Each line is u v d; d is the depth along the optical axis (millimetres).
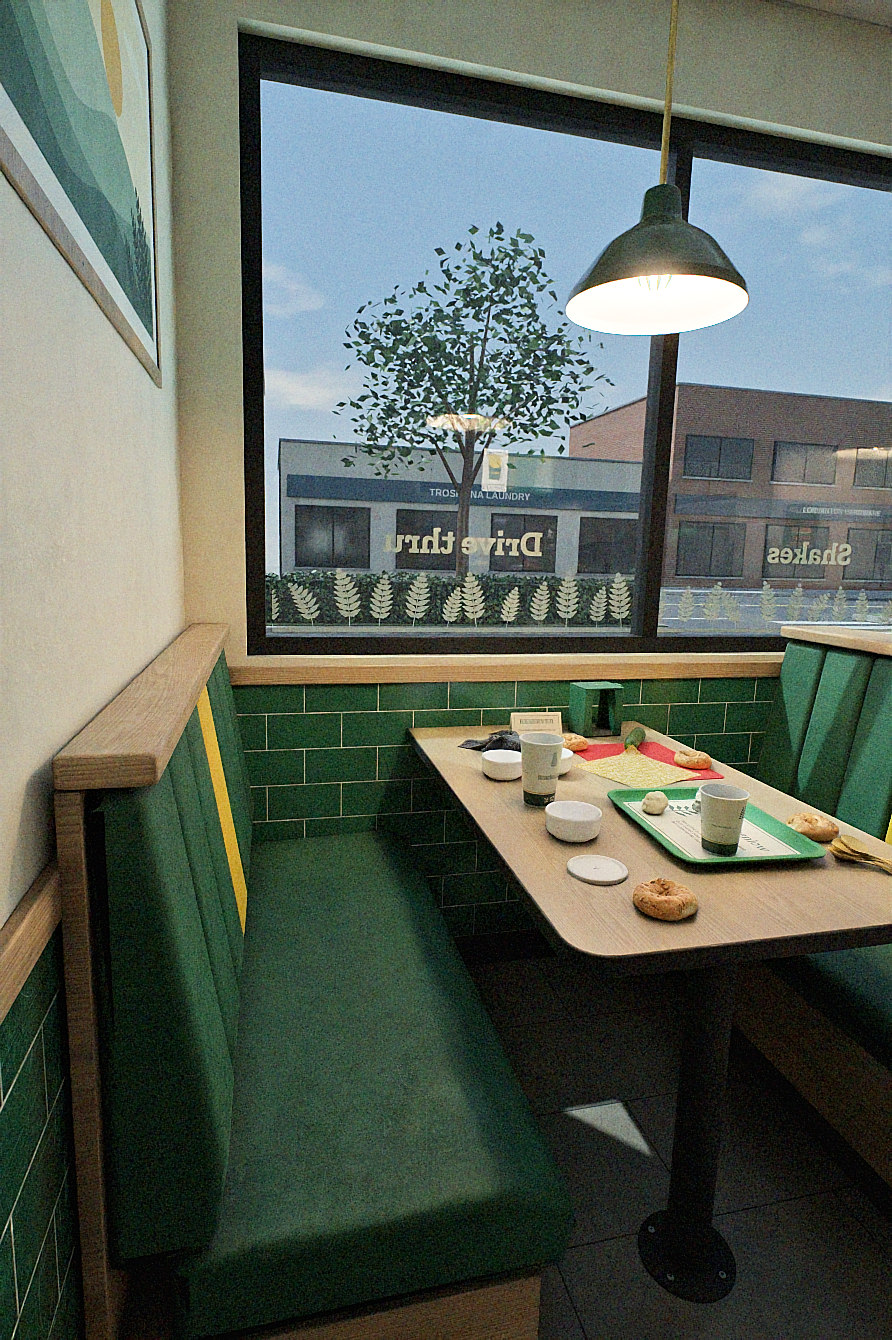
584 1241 1305
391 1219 847
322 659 1918
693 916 995
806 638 2114
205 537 1800
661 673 2148
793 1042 1566
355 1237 834
